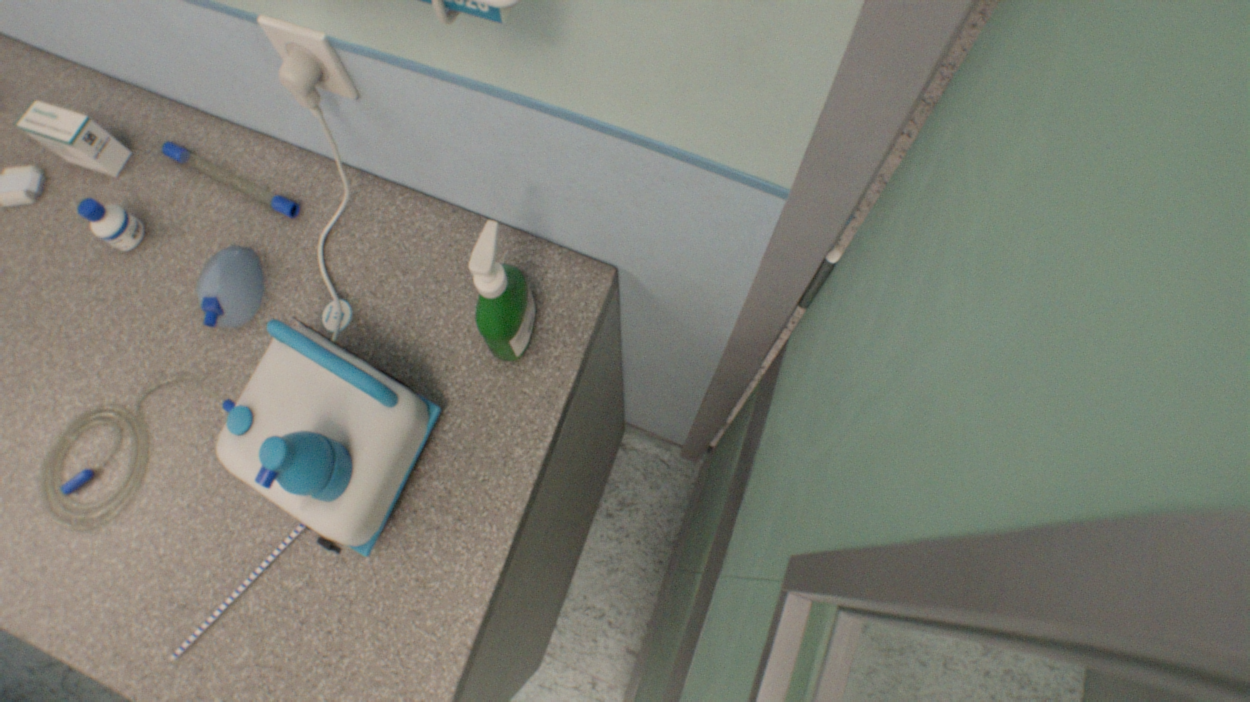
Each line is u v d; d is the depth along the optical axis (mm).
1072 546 111
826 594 254
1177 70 125
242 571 610
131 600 597
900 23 299
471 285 717
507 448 657
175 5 581
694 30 373
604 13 389
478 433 662
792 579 318
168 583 604
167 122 801
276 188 763
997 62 246
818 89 373
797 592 301
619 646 1411
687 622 713
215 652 582
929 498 193
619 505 1520
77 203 759
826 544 290
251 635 589
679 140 477
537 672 1391
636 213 603
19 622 590
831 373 407
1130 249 125
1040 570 118
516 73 481
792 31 343
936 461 197
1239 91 107
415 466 649
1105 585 99
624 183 564
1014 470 146
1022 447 146
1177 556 87
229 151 783
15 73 832
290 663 581
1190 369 99
